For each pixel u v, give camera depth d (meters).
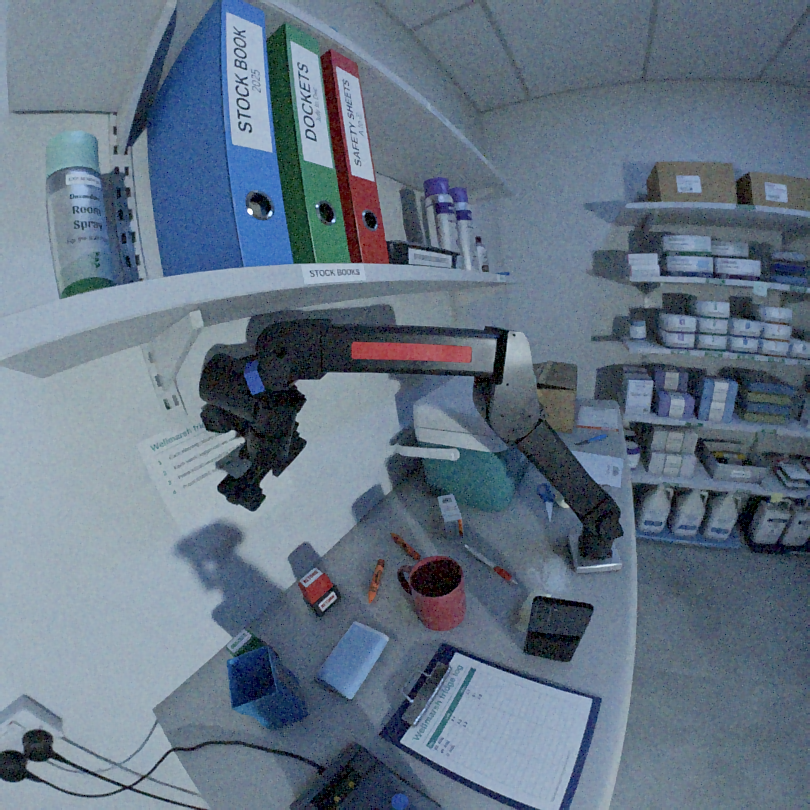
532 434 0.339
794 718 0.317
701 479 1.116
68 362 0.170
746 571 0.952
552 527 0.568
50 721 0.117
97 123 0.152
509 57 0.725
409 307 0.795
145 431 0.301
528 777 0.190
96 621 0.222
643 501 1.423
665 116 0.760
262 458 0.345
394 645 0.389
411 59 0.639
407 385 0.820
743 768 0.296
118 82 0.121
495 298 1.440
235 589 0.415
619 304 1.321
